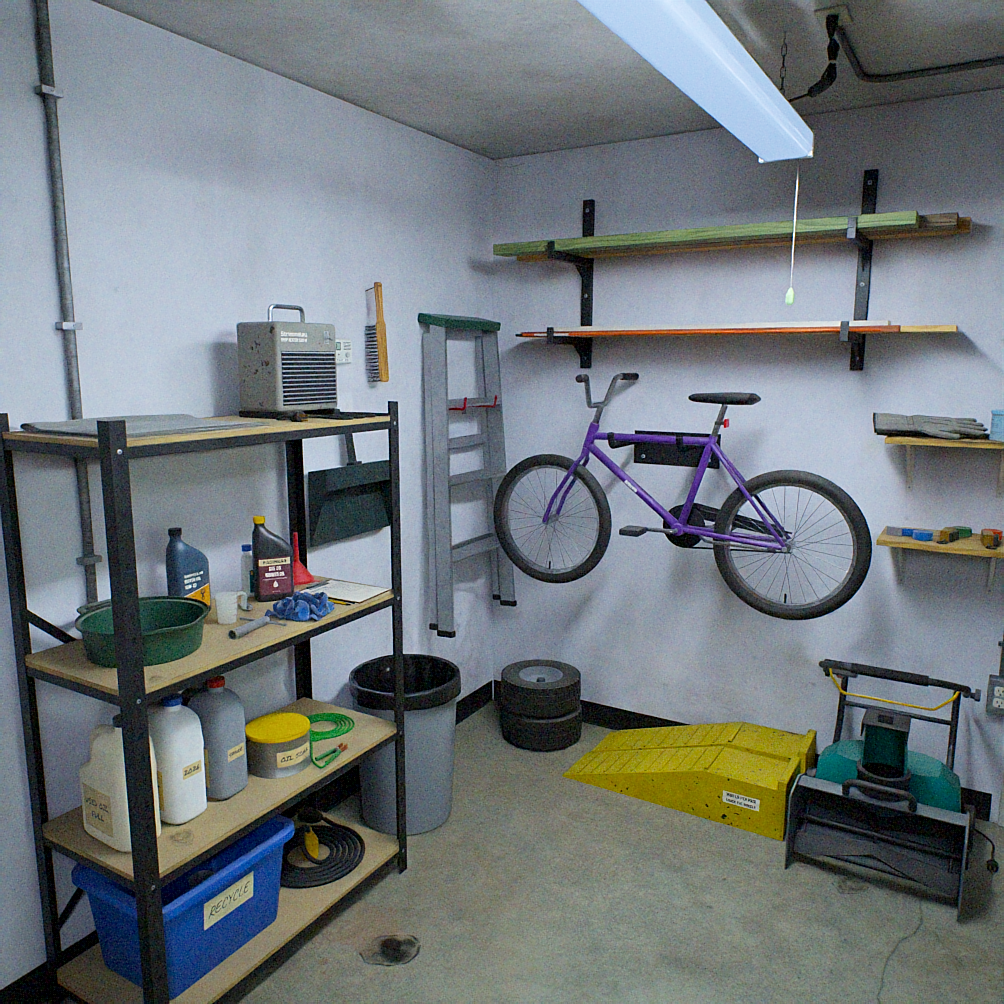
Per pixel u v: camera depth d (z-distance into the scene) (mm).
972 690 2760
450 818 2803
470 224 3283
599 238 2867
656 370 3157
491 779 3064
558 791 2979
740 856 2591
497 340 3317
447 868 2528
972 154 2542
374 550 2945
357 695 2631
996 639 2702
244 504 2407
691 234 2704
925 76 2323
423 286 3054
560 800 2918
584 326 3133
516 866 2538
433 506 3104
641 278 3134
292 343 2146
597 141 3091
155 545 2159
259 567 2231
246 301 2347
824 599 2674
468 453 3420
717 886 2443
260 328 2119
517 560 3246
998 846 2646
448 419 3040
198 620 1836
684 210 3015
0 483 1759
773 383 2943
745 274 2938
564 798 2932
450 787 2791
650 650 3341
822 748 3044
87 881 1903
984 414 2626
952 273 2615
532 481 3507
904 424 2544
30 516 1869
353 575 2858
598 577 3413
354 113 2657
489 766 3162
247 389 2175
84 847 1826
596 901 2375
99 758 1789
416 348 3051
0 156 1745
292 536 2535
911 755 2640
